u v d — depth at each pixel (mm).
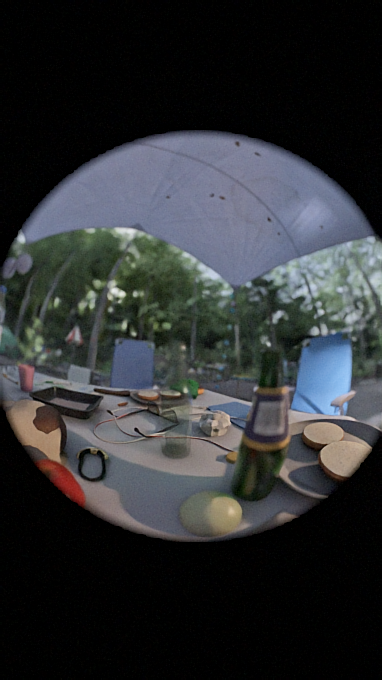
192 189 635
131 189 567
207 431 230
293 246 989
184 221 1022
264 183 436
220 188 589
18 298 2921
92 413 218
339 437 79
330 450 64
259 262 1364
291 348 9613
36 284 4666
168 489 77
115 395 441
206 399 552
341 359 558
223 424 236
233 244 1186
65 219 484
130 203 747
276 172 291
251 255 1285
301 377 887
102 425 194
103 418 227
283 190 433
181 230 1149
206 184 570
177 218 993
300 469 73
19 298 3093
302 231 766
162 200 776
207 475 109
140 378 1377
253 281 7490
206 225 1025
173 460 141
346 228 378
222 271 1696
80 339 3502
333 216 397
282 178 324
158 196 726
